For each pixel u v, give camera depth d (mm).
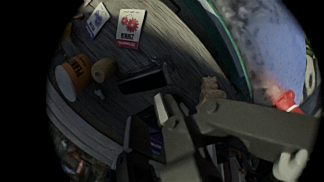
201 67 283
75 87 201
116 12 168
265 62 285
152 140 481
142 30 215
